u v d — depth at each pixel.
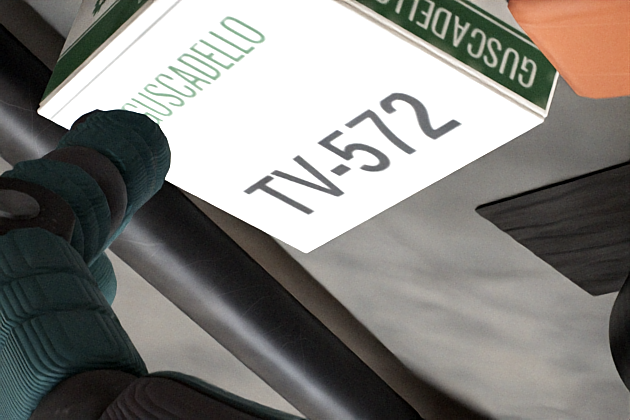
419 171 0.346
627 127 0.400
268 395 0.609
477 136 0.329
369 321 0.531
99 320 0.187
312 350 0.506
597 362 0.510
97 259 0.269
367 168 0.351
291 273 0.518
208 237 0.471
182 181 0.380
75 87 0.358
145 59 0.340
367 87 0.325
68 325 0.184
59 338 0.183
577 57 0.172
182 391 0.173
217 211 0.497
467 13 0.316
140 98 0.354
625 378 0.424
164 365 0.613
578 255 0.456
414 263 0.489
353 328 0.539
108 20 0.349
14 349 0.183
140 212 0.452
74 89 0.358
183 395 0.173
